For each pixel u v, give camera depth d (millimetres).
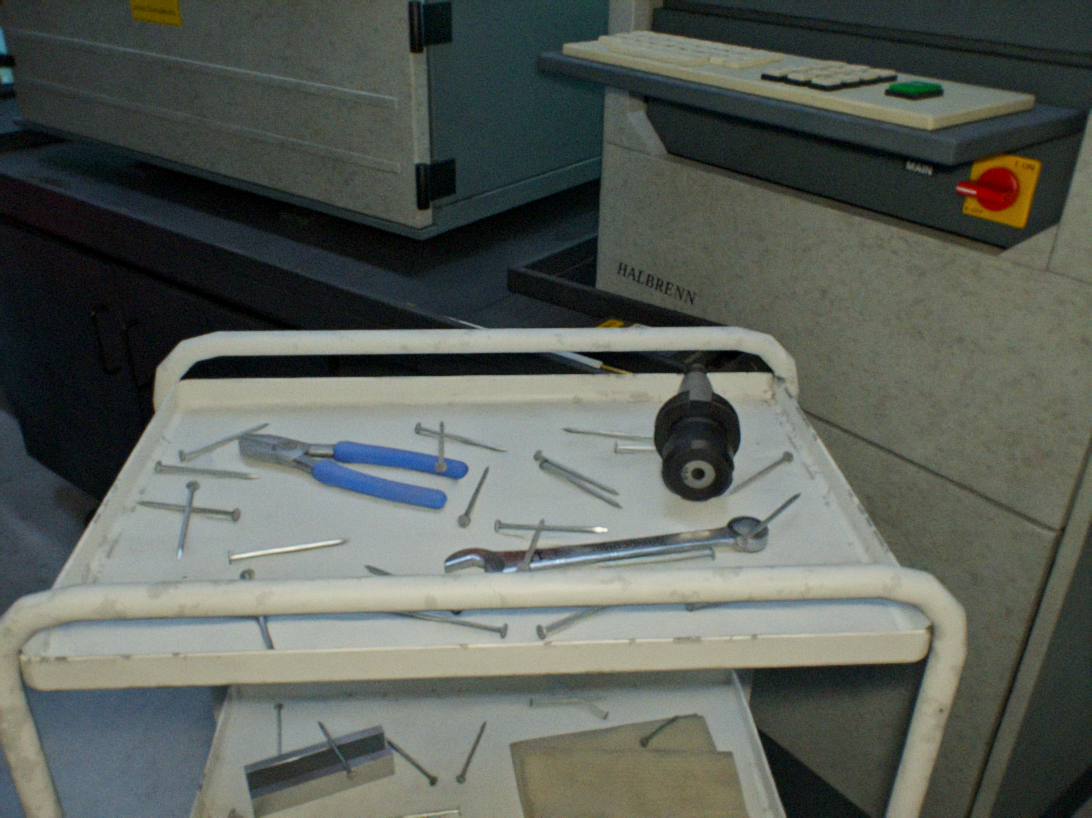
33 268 1832
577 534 652
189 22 1474
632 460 738
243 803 853
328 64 1327
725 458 656
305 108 1388
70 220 1617
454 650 524
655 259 1297
